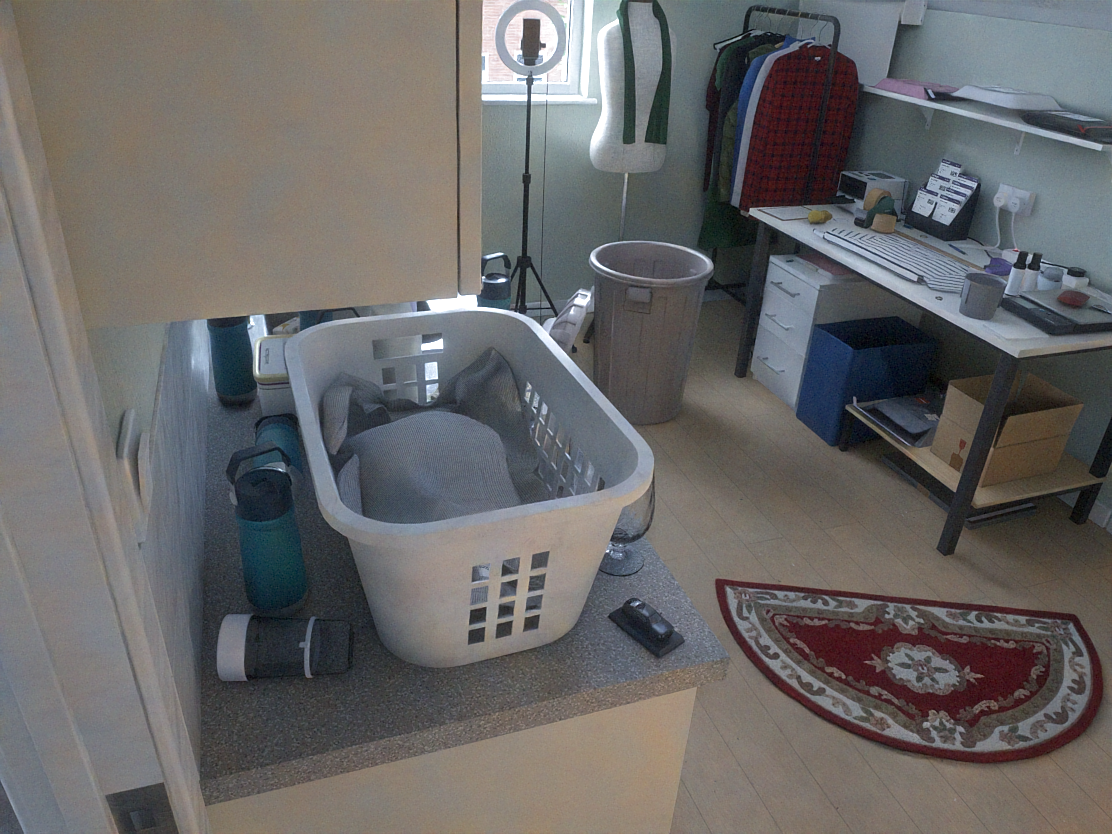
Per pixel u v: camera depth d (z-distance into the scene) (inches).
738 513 112.53
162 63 21.11
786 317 135.90
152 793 26.88
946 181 127.22
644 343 124.55
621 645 40.96
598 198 162.54
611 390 131.27
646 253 134.81
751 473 121.49
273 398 55.38
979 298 96.23
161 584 30.50
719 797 73.93
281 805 35.29
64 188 21.70
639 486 35.70
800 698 84.07
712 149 156.60
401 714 36.62
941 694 85.25
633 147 143.76
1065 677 87.71
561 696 37.96
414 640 37.64
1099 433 112.59
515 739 38.26
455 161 24.82
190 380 50.07
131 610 23.71
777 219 131.45
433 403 52.52
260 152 22.91
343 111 23.12
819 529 110.15
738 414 137.13
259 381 54.38
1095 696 85.50
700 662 40.20
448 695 37.69
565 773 40.73
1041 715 83.06
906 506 115.80
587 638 41.28
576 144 155.88
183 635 34.13
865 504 115.79
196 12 20.83
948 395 109.17
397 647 38.72
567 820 42.69
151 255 23.22
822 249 120.30
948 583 101.48
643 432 130.49
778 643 90.60
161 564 31.09
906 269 107.95
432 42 23.03
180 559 36.22
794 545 106.87
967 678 87.35
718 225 161.82
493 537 34.47
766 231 136.29
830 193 148.87
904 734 80.37
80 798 25.43
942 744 79.45
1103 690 86.89
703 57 155.93
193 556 40.79
